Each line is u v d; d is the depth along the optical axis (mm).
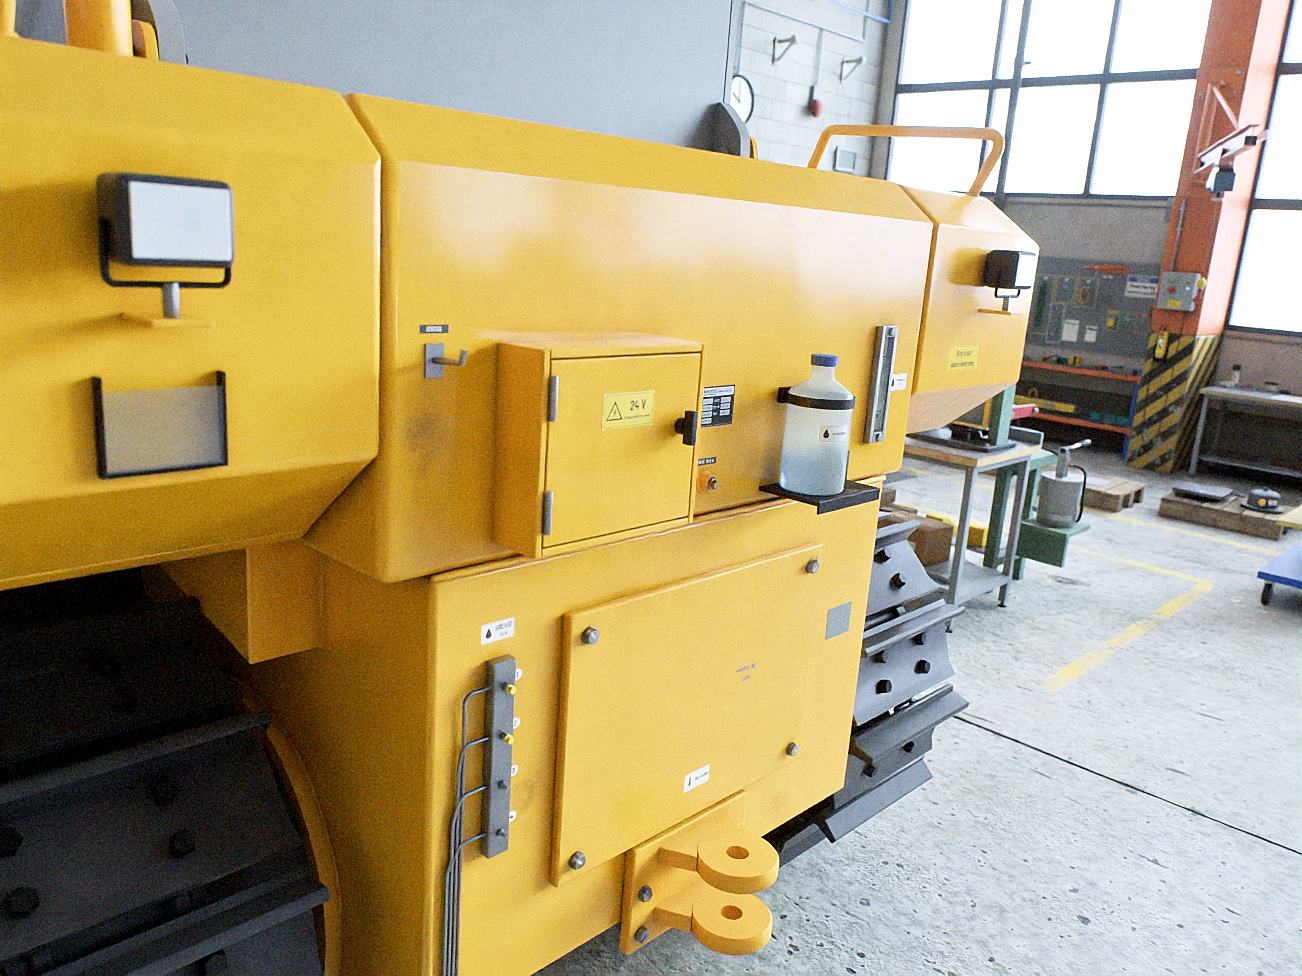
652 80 2326
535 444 1342
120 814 1379
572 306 1451
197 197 968
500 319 1364
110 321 1017
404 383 1278
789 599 1989
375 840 1580
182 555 1309
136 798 1400
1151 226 9743
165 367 1065
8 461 978
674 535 1725
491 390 1379
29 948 1233
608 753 1691
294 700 1718
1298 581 5517
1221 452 9212
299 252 1143
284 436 1177
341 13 1773
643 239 1523
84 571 1224
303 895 1419
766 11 9914
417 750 1459
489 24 1989
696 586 1766
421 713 1438
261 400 1148
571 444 1377
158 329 1052
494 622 1473
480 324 1342
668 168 1596
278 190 1111
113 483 1053
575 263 1438
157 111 1032
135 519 1145
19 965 1262
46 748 1371
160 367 1061
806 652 2078
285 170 1111
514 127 1415
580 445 1389
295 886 1445
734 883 1772
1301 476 8616
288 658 1714
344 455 1240
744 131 2468
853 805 2669
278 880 1447
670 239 1565
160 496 1115
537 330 1414
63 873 1306
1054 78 10185
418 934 1523
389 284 1237
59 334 987
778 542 1955
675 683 1782
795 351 1861
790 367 1861
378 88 1852
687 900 1898
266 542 1393
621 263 1502
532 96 2098
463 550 1404
